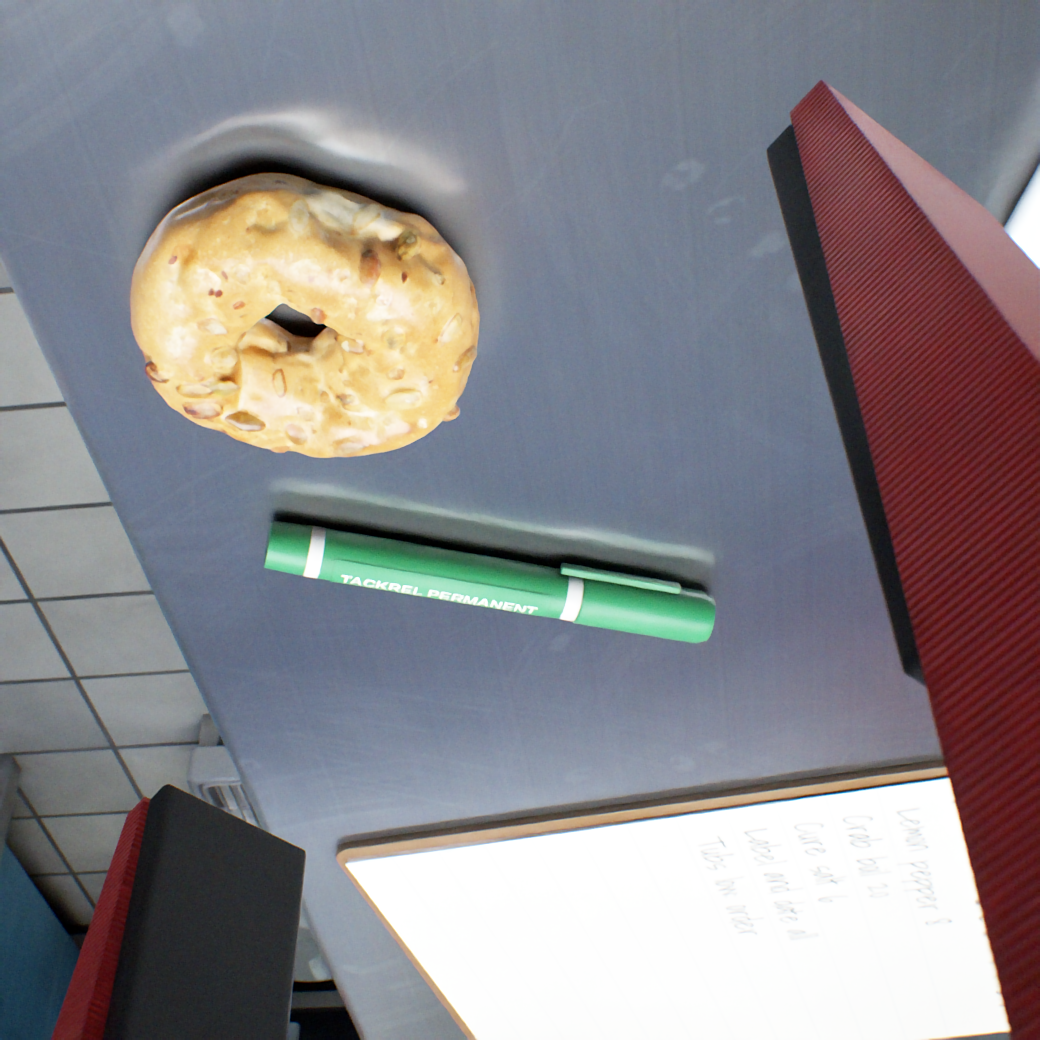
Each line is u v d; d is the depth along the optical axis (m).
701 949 0.736
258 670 0.598
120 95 0.420
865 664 0.589
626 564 0.551
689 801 0.651
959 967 0.744
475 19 0.402
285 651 0.589
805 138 0.072
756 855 0.676
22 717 2.222
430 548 0.540
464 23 0.403
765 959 0.741
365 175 0.437
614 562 0.551
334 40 0.407
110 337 0.480
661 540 0.542
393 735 0.627
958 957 0.737
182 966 0.091
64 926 2.647
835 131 0.070
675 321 0.472
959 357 0.053
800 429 0.503
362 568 0.532
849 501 0.527
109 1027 0.087
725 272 0.459
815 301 0.065
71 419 1.806
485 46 0.408
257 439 0.475
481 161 0.433
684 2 0.398
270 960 0.095
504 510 0.533
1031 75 0.411
